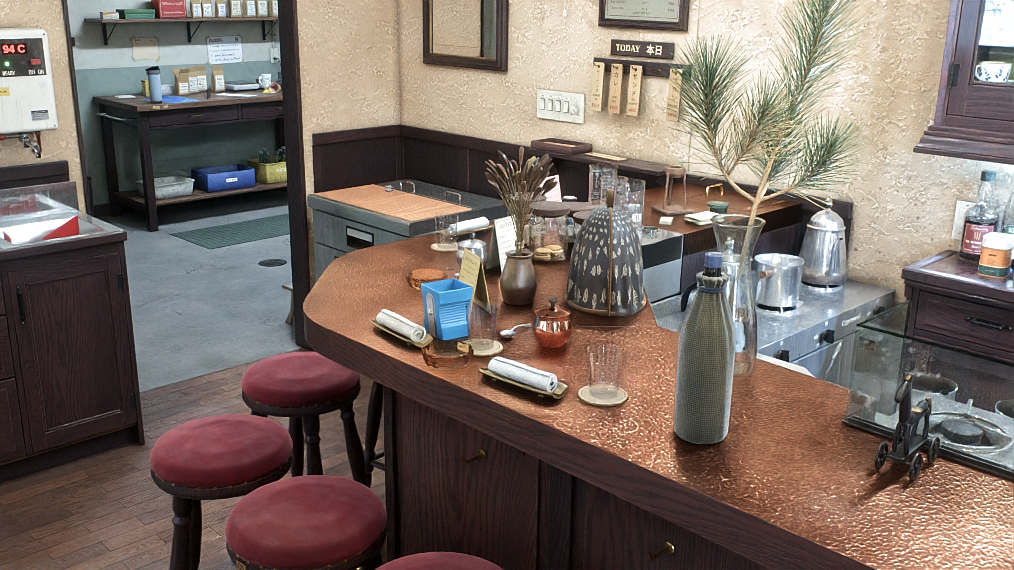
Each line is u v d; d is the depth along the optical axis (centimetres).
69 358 355.7
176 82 740.2
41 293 343.7
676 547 177.6
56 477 357.0
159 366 460.7
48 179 378.5
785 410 171.3
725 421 157.9
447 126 465.8
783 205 332.7
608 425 164.5
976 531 133.8
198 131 791.1
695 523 145.1
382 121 483.5
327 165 466.0
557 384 177.2
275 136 840.9
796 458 153.9
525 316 218.0
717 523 142.1
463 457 208.6
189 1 762.5
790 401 175.0
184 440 231.0
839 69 320.4
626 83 383.9
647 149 382.7
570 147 392.5
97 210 747.4
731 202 336.3
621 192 395.1
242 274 606.7
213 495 220.1
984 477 148.6
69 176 384.5
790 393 178.5
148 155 692.1
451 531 227.3
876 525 134.9
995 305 271.1
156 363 464.2
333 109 462.2
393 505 242.4
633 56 378.9
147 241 680.2
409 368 190.0
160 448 228.7
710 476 147.8
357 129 472.0
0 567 302.1
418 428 228.8
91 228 367.5
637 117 383.2
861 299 309.9
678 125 370.0
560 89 409.4
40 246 336.7
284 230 713.6
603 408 171.1
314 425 267.2
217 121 724.3
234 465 221.6
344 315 217.1
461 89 453.6
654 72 371.5
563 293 234.6
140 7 737.3
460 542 225.6
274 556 189.3
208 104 711.8
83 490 348.2
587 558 195.4
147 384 440.0
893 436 148.4
